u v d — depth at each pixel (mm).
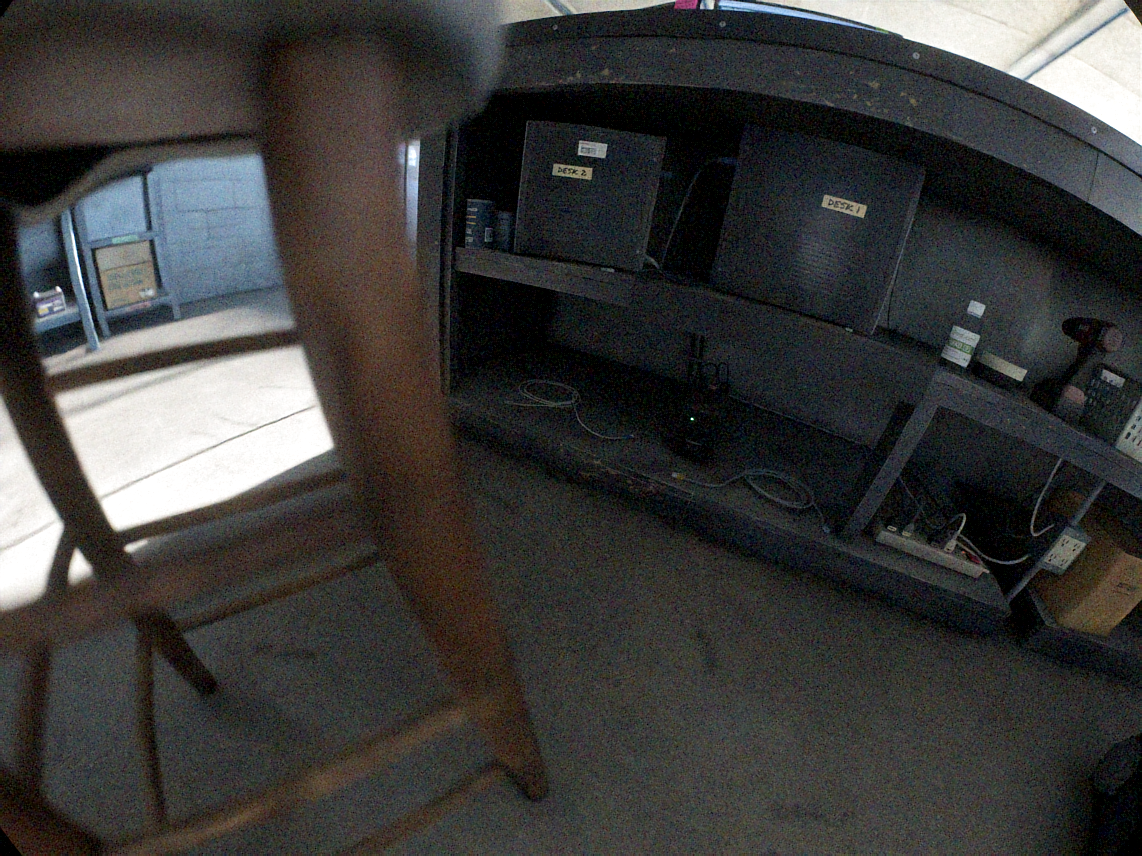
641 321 1406
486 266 858
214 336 1477
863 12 1526
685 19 448
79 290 1025
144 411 877
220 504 284
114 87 62
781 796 364
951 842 252
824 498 851
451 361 1019
